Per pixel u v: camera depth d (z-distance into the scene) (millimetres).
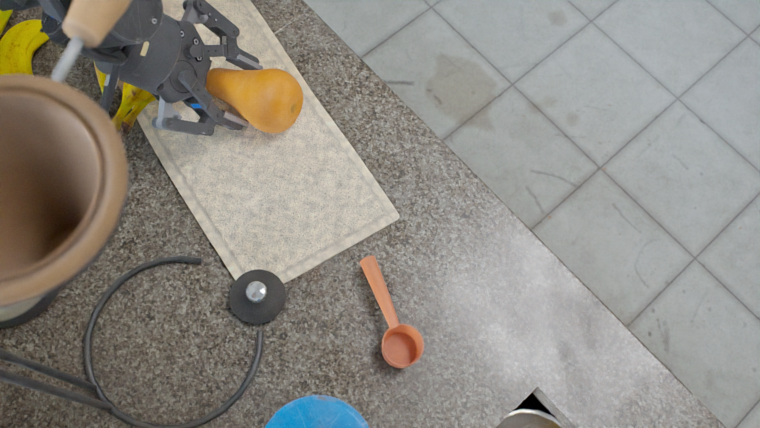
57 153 364
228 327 697
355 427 565
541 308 723
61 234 410
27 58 745
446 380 692
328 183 754
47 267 304
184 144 760
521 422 757
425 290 723
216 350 688
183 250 722
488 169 1752
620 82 1866
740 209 1756
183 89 683
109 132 324
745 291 1680
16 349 677
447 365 697
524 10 1928
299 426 563
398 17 1895
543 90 1842
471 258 738
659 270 1686
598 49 1898
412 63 1847
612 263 1684
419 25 1890
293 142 768
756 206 1761
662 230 1723
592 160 1779
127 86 726
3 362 672
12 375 450
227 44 715
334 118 786
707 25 1949
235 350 690
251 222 733
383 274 726
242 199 741
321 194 749
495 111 1811
